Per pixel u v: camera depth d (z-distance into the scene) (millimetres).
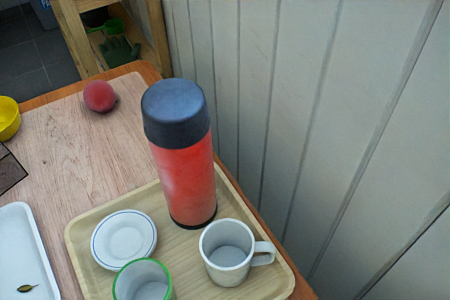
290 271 586
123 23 1408
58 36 2204
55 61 2059
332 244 746
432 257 489
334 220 699
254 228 636
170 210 626
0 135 737
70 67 2025
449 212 430
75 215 673
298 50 569
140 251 604
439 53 356
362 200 585
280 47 611
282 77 647
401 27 383
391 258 583
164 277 556
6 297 579
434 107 389
